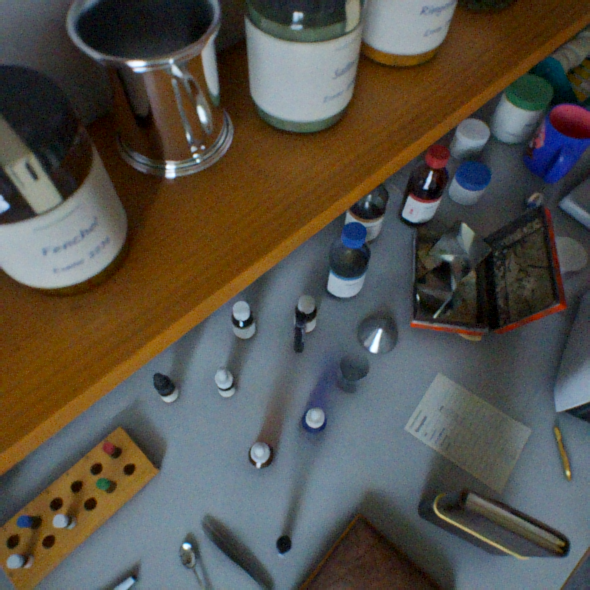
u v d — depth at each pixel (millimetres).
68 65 360
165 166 370
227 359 729
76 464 634
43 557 584
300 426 685
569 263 787
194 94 289
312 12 309
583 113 863
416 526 628
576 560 613
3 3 304
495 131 944
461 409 700
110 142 394
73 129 255
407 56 432
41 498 614
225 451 667
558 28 476
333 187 376
